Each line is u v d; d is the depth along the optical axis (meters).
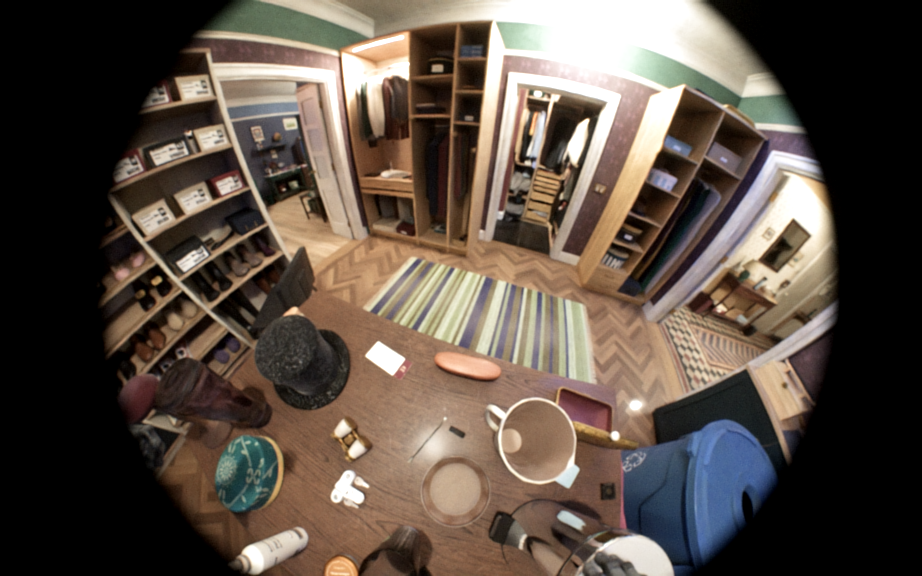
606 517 0.227
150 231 0.355
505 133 1.777
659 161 1.366
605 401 0.445
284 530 0.155
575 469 0.314
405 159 2.322
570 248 2.463
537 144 2.561
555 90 1.352
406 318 1.657
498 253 2.593
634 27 0.660
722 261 1.091
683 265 1.479
